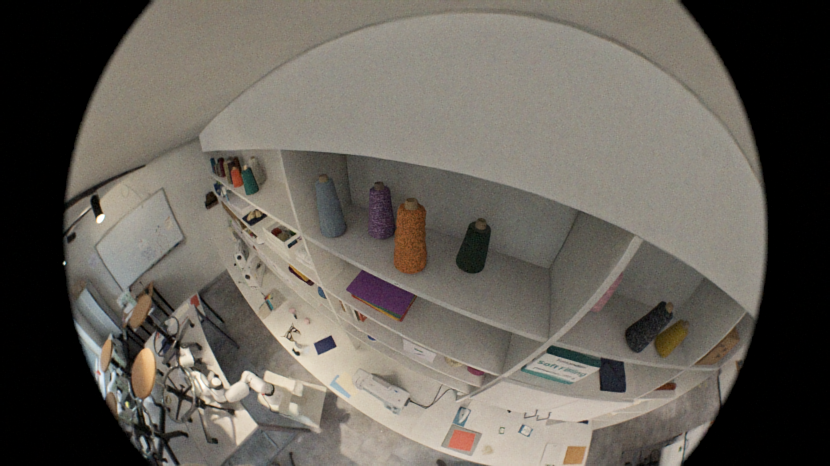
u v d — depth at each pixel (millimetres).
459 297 514
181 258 1785
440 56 211
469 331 766
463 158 287
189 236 1901
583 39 104
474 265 558
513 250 639
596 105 148
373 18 191
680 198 110
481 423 954
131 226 759
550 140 209
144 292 953
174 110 223
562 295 422
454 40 188
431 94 252
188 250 1915
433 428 948
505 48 167
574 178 216
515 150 242
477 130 254
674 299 301
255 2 62
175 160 1349
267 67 316
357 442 1182
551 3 80
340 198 853
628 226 192
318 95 339
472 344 715
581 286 337
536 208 527
